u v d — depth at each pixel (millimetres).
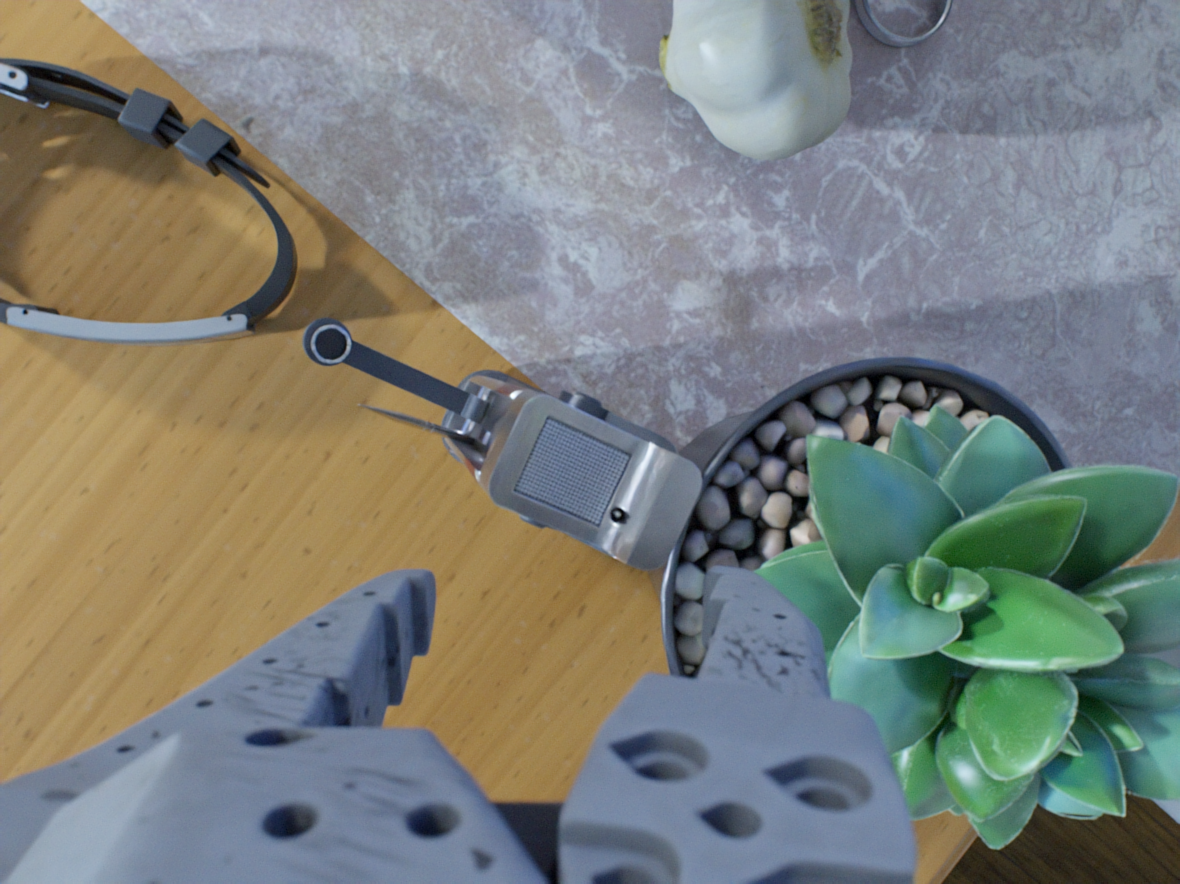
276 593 219
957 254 246
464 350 223
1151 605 151
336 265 214
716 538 184
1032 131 247
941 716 169
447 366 222
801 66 196
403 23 211
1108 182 254
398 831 54
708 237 232
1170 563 152
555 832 66
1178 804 1125
